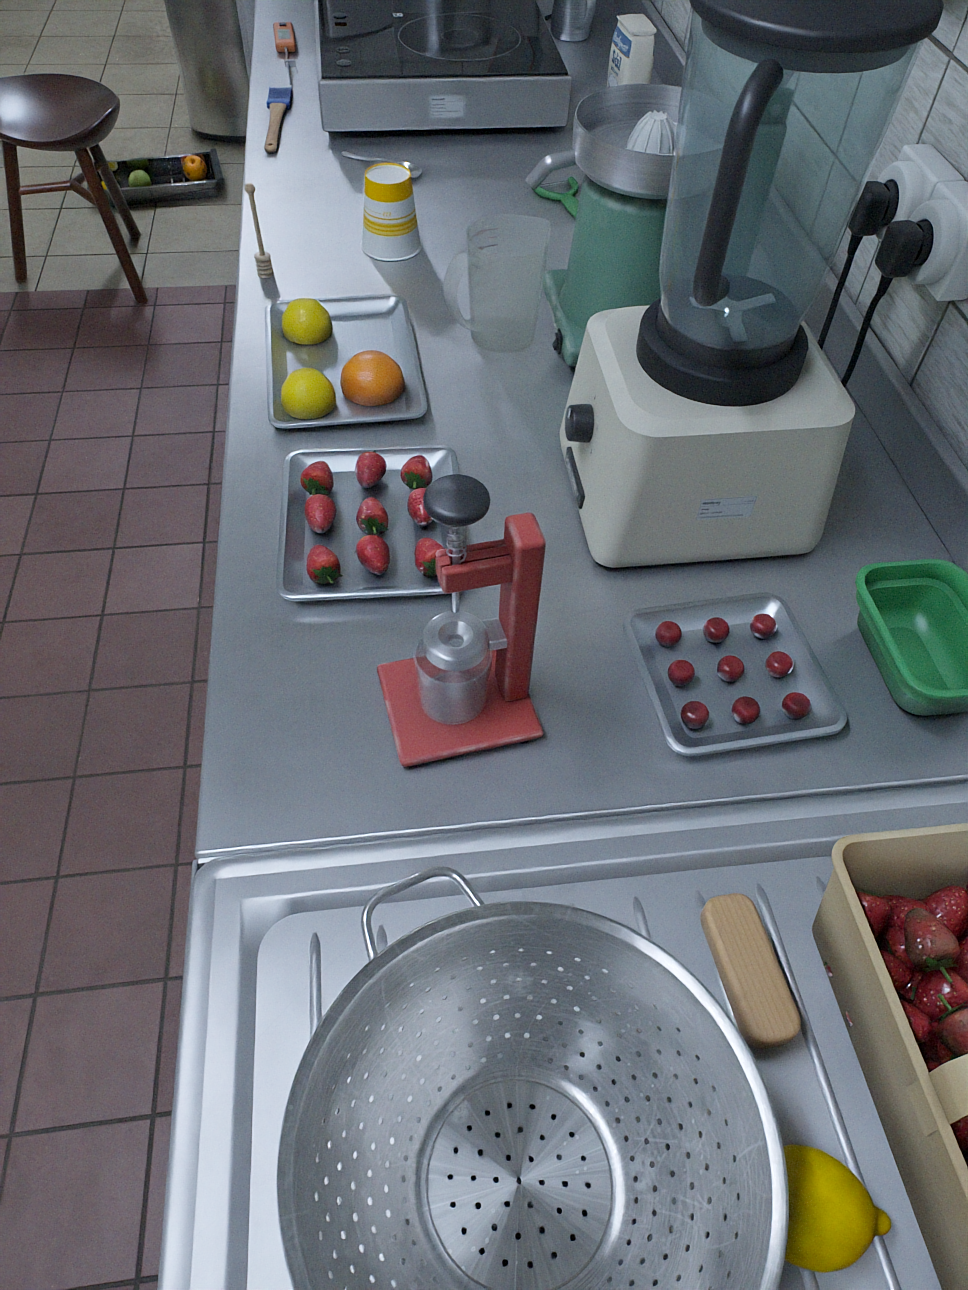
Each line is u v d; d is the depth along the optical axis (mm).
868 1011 553
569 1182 521
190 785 1709
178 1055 570
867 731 740
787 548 841
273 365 1004
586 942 519
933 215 810
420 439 952
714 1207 474
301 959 616
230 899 634
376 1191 497
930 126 878
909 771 718
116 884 1585
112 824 1655
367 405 979
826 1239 481
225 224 3002
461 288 1136
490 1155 528
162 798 1690
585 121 951
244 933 619
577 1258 499
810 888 659
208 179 3187
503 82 1343
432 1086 540
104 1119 1360
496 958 536
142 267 2824
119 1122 1359
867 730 741
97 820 1659
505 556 612
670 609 796
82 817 1662
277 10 1702
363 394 970
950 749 732
